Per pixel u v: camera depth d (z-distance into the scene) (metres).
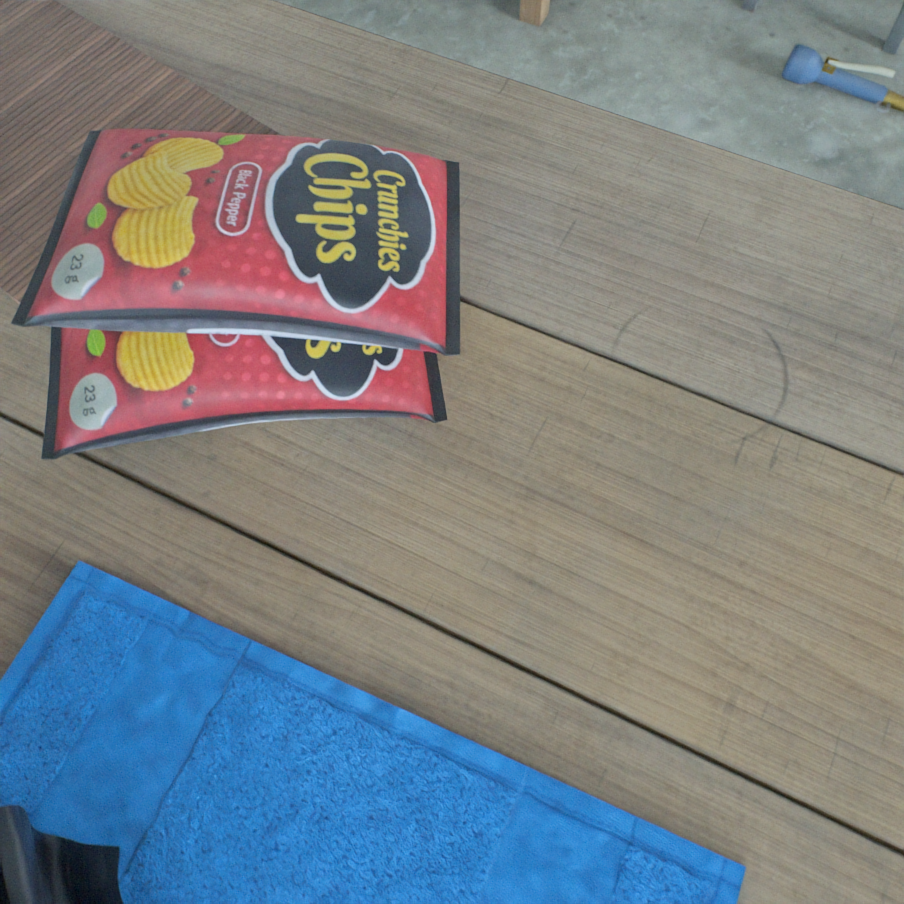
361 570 0.392
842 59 1.760
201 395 0.388
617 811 0.342
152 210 0.365
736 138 1.670
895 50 1.756
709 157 0.498
